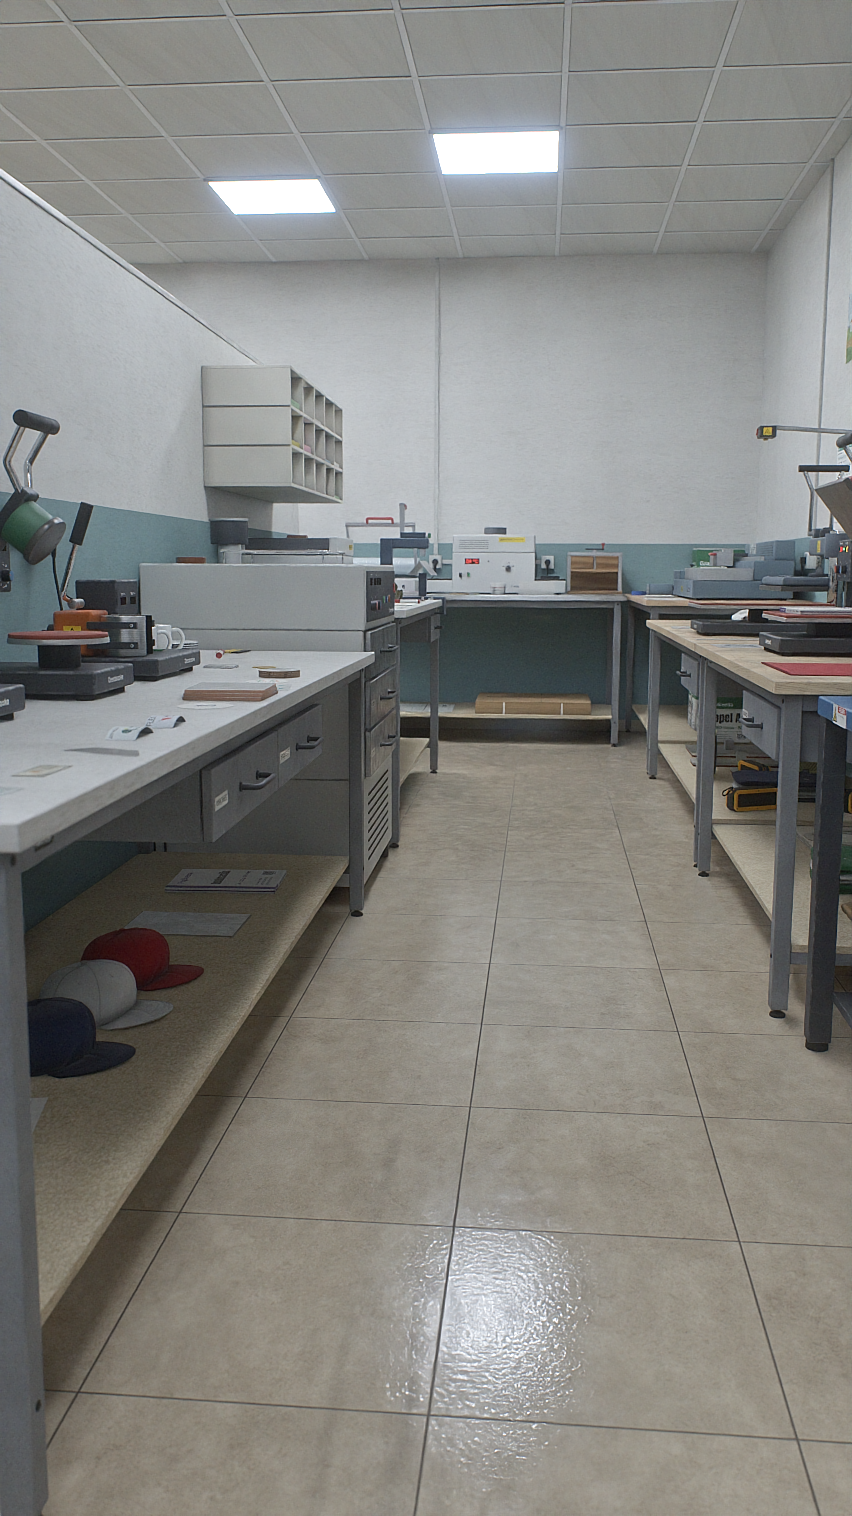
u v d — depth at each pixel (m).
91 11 4.385
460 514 8.049
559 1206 2.048
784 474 7.001
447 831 4.990
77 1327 1.716
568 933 3.592
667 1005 2.999
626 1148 2.255
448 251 7.663
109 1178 1.767
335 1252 1.907
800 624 4.656
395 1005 2.991
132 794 1.626
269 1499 1.400
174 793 1.975
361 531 8.124
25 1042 1.286
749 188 6.377
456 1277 1.841
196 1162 2.195
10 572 2.553
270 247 7.582
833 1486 1.423
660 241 7.410
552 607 8.082
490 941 3.511
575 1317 1.744
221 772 2.028
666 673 8.077
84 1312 1.750
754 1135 2.309
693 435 7.845
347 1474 1.439
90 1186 1.744
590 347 7.824
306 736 2.760
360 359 7.965
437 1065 2.630
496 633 8.140
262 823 3.861
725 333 7.738
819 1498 1.405
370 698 3.816
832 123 5.450
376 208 6.780
